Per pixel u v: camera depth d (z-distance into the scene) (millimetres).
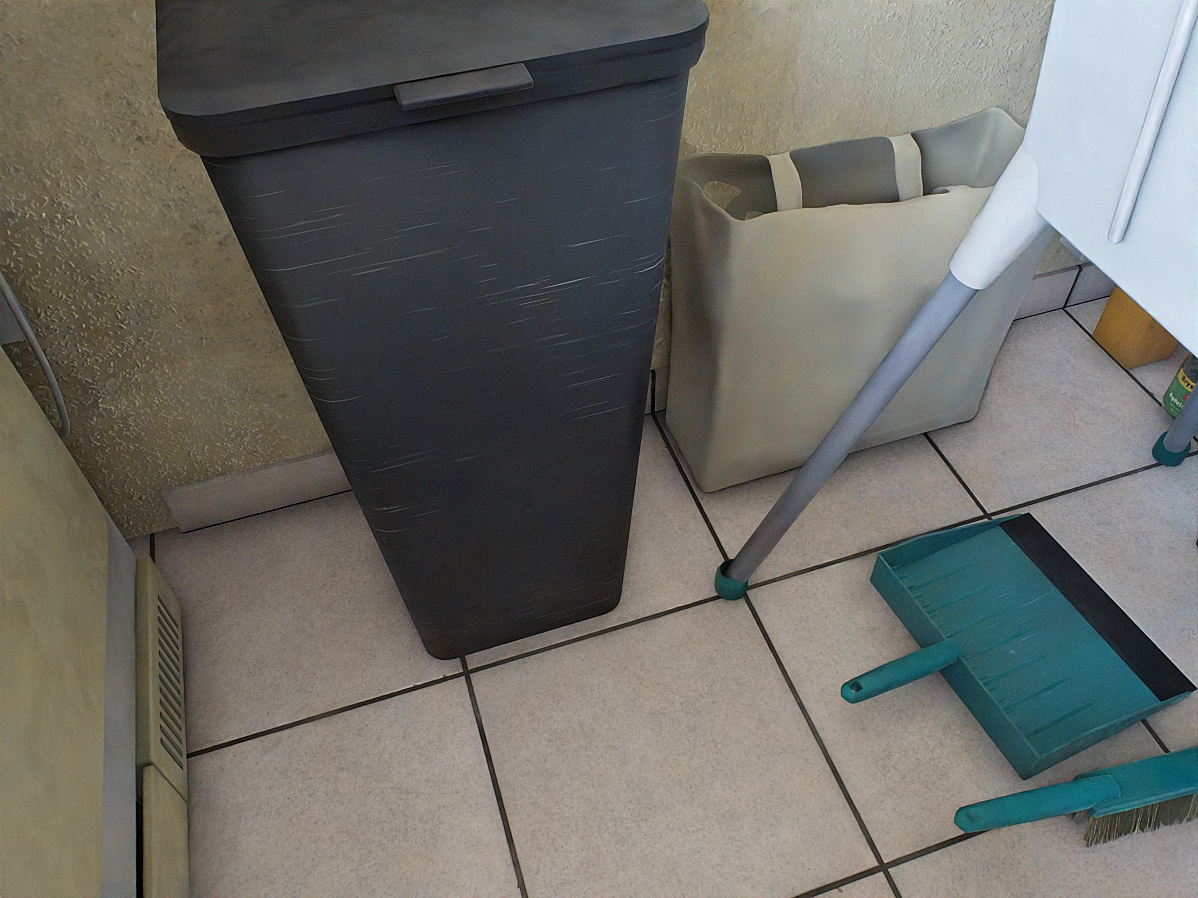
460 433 726
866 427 799
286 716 943
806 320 946
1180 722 918
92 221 818
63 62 723
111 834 712
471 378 686
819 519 1092
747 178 1003
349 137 518
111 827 716
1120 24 489
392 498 758
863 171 1030
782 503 900
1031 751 856
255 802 886
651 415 1210
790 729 923
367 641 998
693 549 1068
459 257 602
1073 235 580
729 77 914
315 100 489
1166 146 486
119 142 777
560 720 934
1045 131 573
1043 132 575
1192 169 475
